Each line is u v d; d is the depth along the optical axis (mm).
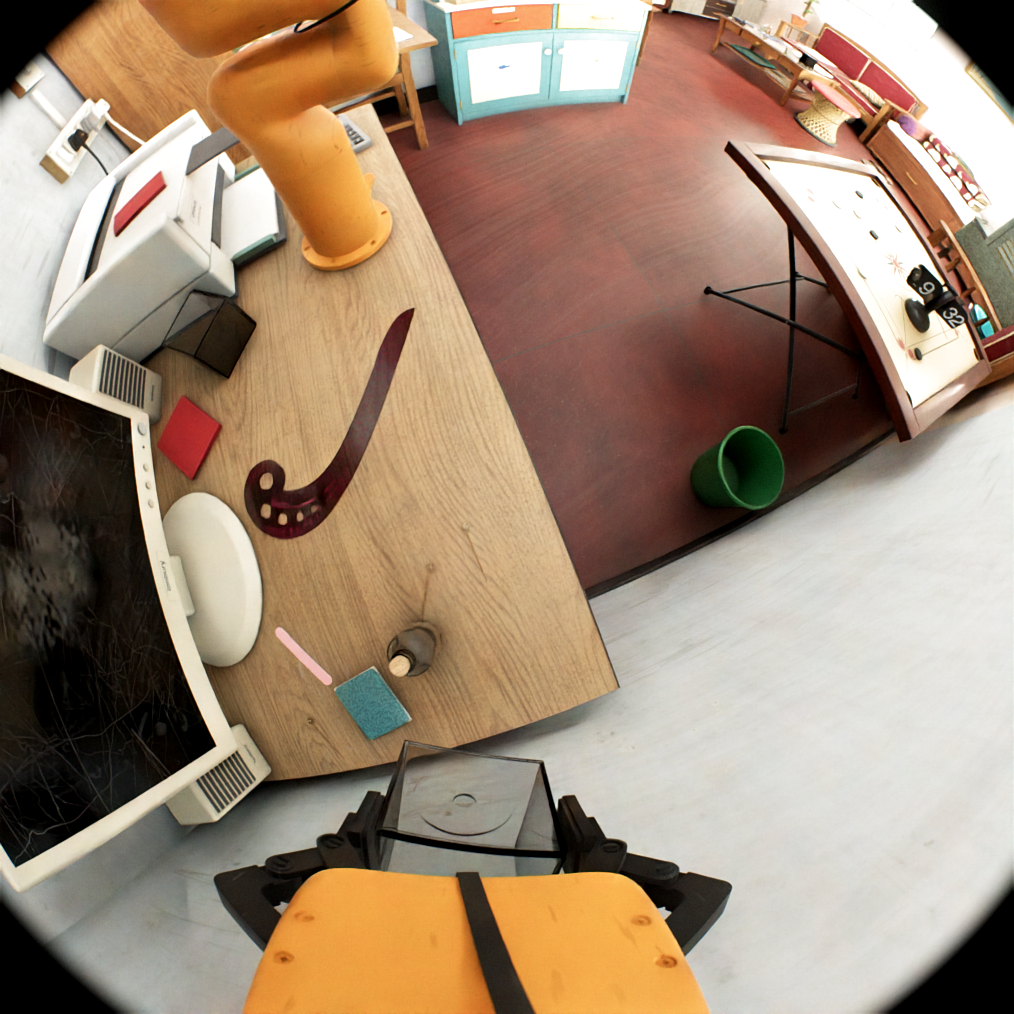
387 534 410
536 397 1181
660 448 1162
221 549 393
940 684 144
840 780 145
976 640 141
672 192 1265
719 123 1333
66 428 209
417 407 422
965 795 59
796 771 179
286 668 397
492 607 401
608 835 210
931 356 565
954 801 63
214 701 303
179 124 292
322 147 268
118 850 166
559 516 1148
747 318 1203
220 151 294
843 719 194
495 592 402
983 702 95
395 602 403
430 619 401
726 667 376
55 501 186
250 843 271
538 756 363
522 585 403
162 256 297
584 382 1184
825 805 135
